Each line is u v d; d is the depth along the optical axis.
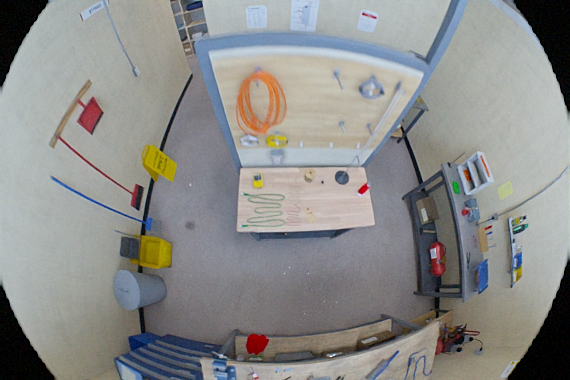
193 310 1.617
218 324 1.575
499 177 0.877
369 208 1.198
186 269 1.804
